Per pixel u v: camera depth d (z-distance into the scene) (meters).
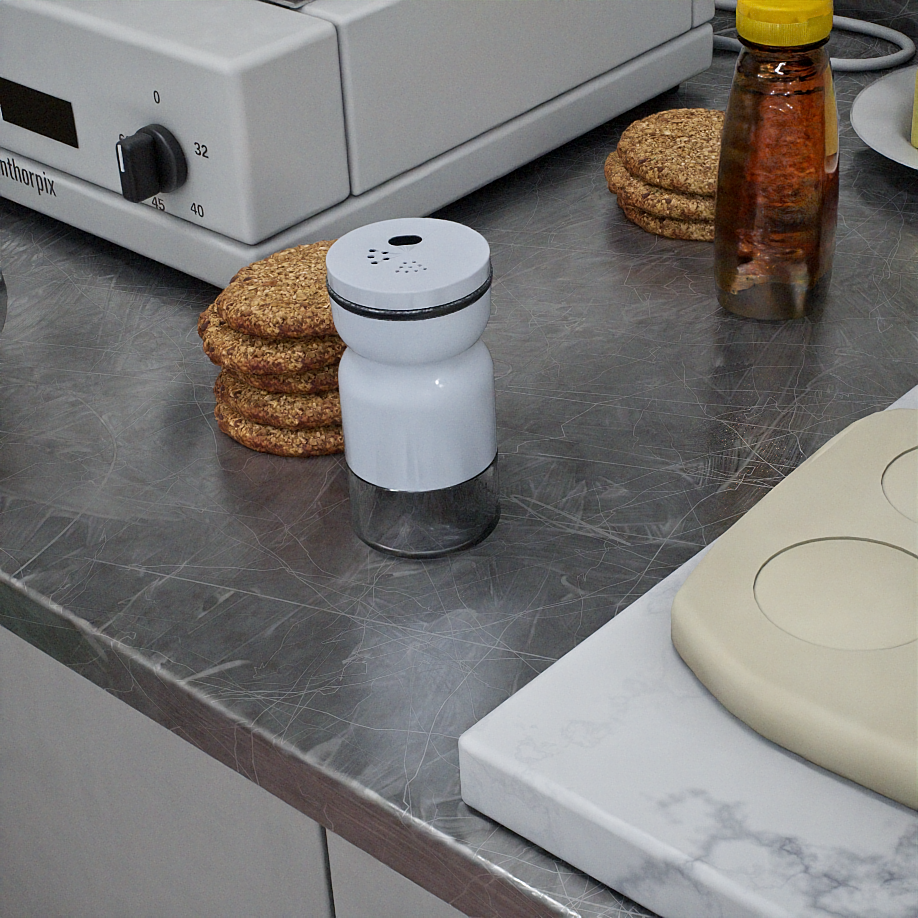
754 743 0.627
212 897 0.866
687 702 0.645
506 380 0.881
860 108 1.070
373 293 0.707
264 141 0.896
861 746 0.596
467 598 0.748
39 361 0.915
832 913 0.565
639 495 0.800
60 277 0.985
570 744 0.630
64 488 0.824
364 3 0.922
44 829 0.958
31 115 0.988
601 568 0.760
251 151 0.892
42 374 0.905
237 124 0.883
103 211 0.982
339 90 0.921
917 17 1.189
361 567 0.768
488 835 0.641
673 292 0.942
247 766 0.706
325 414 0.827
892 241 0.975
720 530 0.777
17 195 1.030
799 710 0.609
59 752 0.908
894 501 0.696
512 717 0.643
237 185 0.900
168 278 0.979
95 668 0.754
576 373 0.883
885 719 0.600
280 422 0.830
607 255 0.977
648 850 0.593
